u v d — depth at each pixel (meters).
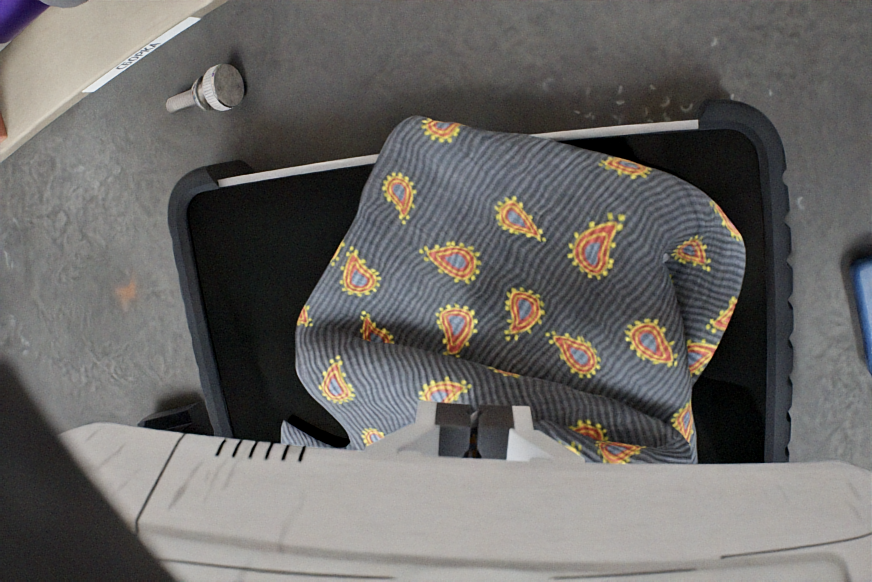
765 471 0.151
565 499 0.141
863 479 0.143
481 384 0.229
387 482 0.145
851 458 0.253
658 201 0.201
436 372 0.234
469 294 0.237
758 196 0.210
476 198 0.220
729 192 0.213
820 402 0.253
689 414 0.222
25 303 0.353
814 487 0.143
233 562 0.120
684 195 0.204
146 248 0.319
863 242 0.235
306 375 0.245
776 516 0.133
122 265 0.326
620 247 0.202
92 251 0.330
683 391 0.217
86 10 0.287
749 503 0.138
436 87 0.267
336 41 0.273
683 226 0.203
